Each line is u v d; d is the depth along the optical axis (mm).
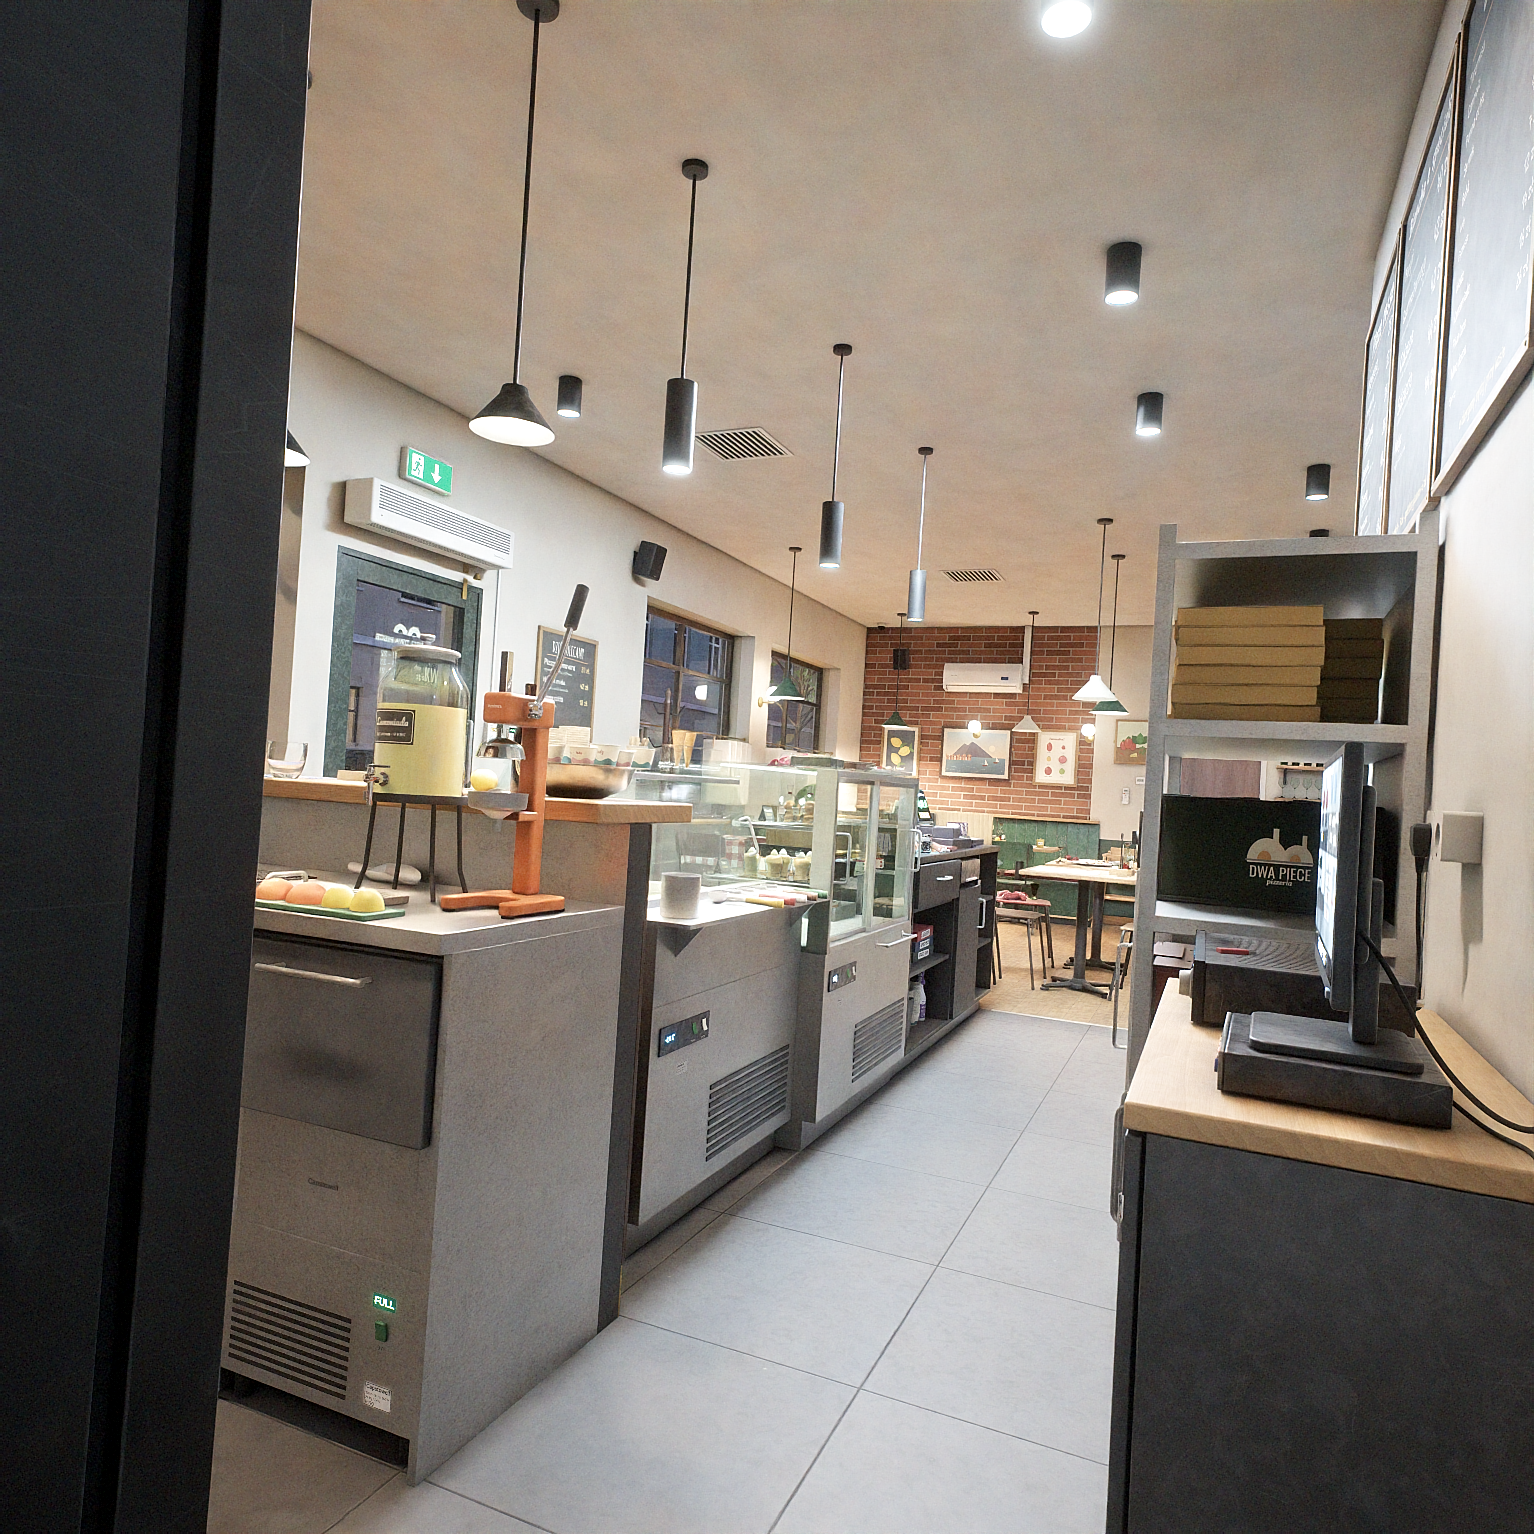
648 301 3998
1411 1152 1005
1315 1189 1036
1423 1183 1003
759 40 2575
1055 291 3730
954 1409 2000
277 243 422
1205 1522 1065
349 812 2512
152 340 376
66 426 350
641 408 5150
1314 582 2247
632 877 2220
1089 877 6264
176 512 397
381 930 1734
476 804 1925
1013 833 10767
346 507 4695
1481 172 1765
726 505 6837
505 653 1967
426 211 3459
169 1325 403
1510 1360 969
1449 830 1548
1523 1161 996
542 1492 1703
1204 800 2411
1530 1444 961
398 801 2029
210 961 410
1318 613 2077
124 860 376
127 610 372
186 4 383
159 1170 395
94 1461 389
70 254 349
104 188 359
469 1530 1611
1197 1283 1075
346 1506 1648
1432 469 2009
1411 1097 1082
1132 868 7223
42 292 342
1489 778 1509
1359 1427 1014
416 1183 1736
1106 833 10417
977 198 3186
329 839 2534
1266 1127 1055
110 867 371
